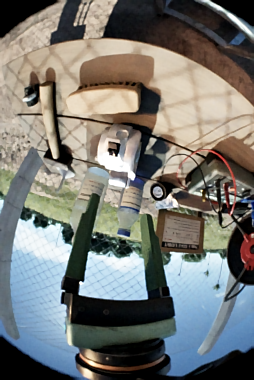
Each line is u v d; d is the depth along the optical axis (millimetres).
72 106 147
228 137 180
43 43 213
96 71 124
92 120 222
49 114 180
